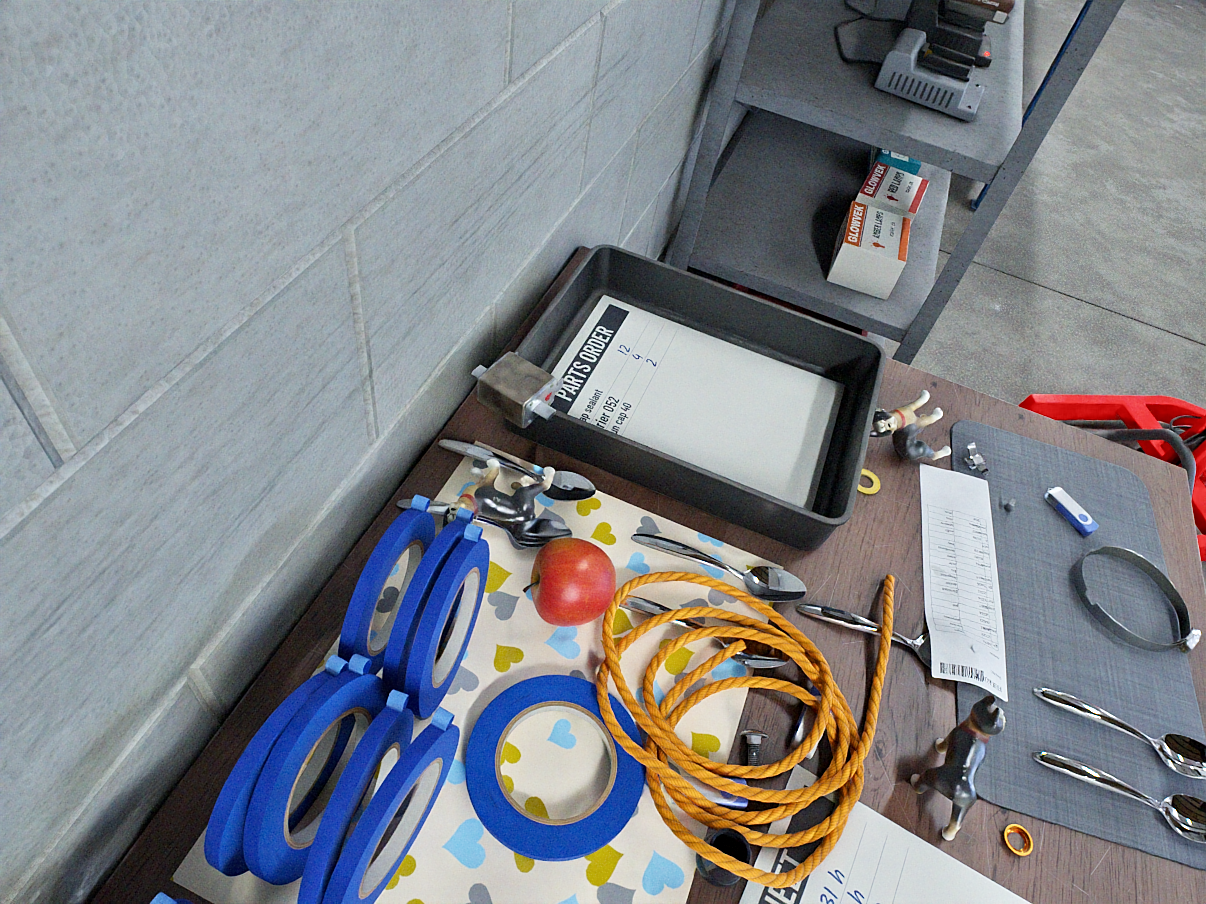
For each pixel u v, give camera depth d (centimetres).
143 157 30.0
